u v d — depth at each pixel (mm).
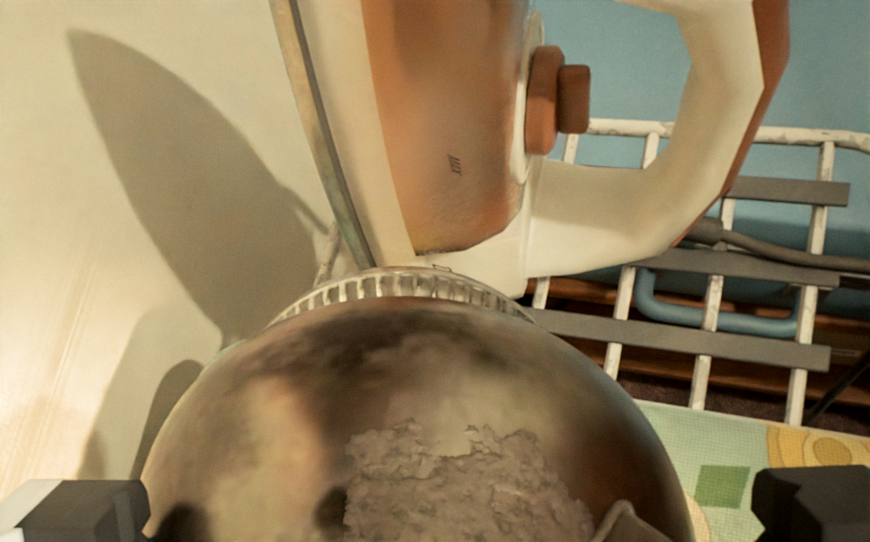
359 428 97
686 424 369
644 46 728
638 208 375
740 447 359
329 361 105
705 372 391
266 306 670
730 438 361
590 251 398
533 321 145
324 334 110
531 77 314
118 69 443
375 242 372
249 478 99
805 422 595
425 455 93
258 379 108
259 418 104
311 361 106
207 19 517
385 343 105
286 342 112
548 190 411
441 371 101
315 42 280
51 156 405
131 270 484
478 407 98
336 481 93
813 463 348
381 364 102
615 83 726
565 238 403
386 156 315
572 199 406
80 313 446
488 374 101
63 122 409
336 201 340
